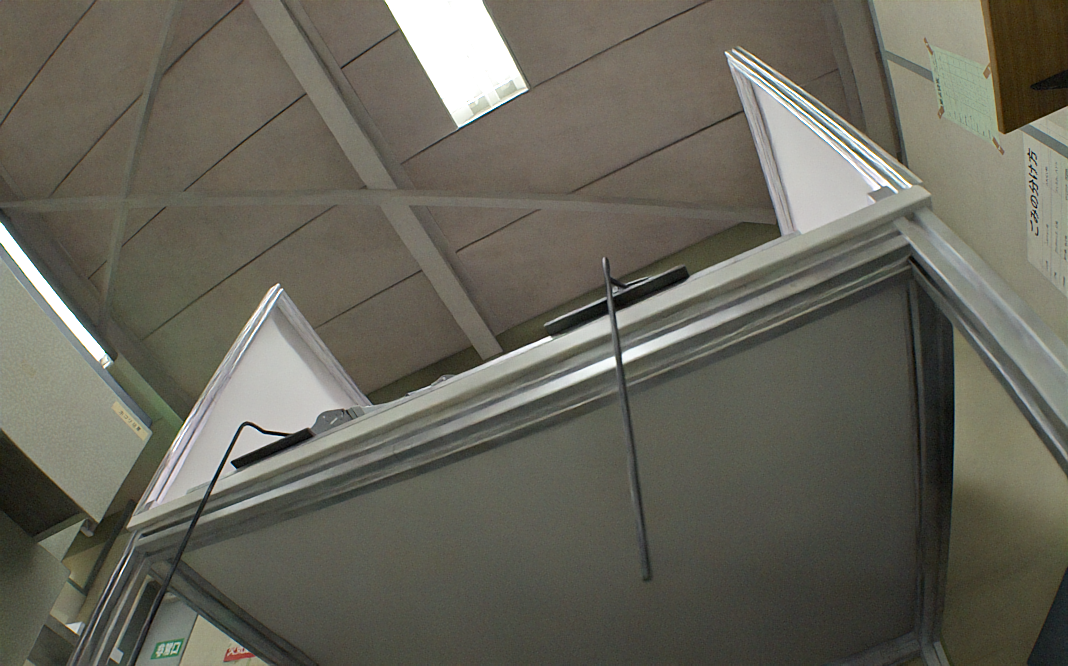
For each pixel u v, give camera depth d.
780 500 0.847
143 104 2.428
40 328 0.946
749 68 1.105
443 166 2.873
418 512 0.856
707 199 2.966
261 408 1.402
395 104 2.695
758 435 0.770
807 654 1.156
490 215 3.021
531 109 2.720
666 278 0.707
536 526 0.871
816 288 0.588
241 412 1.331
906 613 1.084
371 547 0.910
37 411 0.889
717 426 0.759
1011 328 0.430
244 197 2.643
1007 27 0.662
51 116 2.600
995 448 1.482
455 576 0.950
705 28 2.497
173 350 3.502
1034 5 0.639
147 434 1.125
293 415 1.509
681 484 0.821
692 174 2.893
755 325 0.627
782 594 1.001
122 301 3.289
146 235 3.040
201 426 1.164
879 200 0.615
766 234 2.848
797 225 1.399
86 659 0.706
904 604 1.060
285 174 2.873
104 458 1.002
